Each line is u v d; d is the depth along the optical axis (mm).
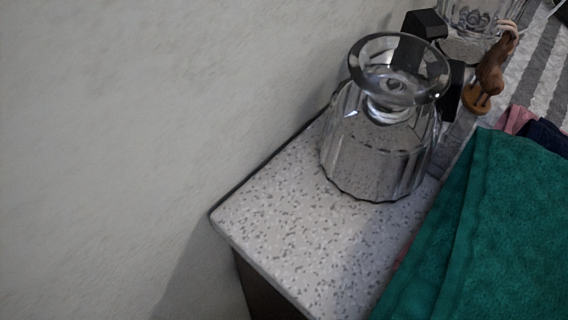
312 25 237
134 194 192
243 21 182
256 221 263
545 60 375
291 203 272
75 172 150
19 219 138
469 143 266
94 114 142
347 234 258
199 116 199
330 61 292
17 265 150
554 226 207
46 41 109
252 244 252
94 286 211
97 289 215
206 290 389
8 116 112
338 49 290
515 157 239
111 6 121
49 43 111
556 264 194
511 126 294
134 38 137
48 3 103
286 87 259
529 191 222
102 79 136
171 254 269
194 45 165
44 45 110
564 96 341
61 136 135
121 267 224
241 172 282
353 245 253
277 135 294
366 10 289
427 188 281
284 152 300
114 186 176
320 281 237
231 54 190
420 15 280
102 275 211
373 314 201
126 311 265
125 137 164
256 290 411
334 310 225
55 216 154
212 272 368
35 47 107
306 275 239
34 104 118
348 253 249
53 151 135
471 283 190
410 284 203
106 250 200
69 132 137
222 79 196
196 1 151
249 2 177
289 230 259
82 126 140
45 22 106
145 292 272
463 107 328
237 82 209
